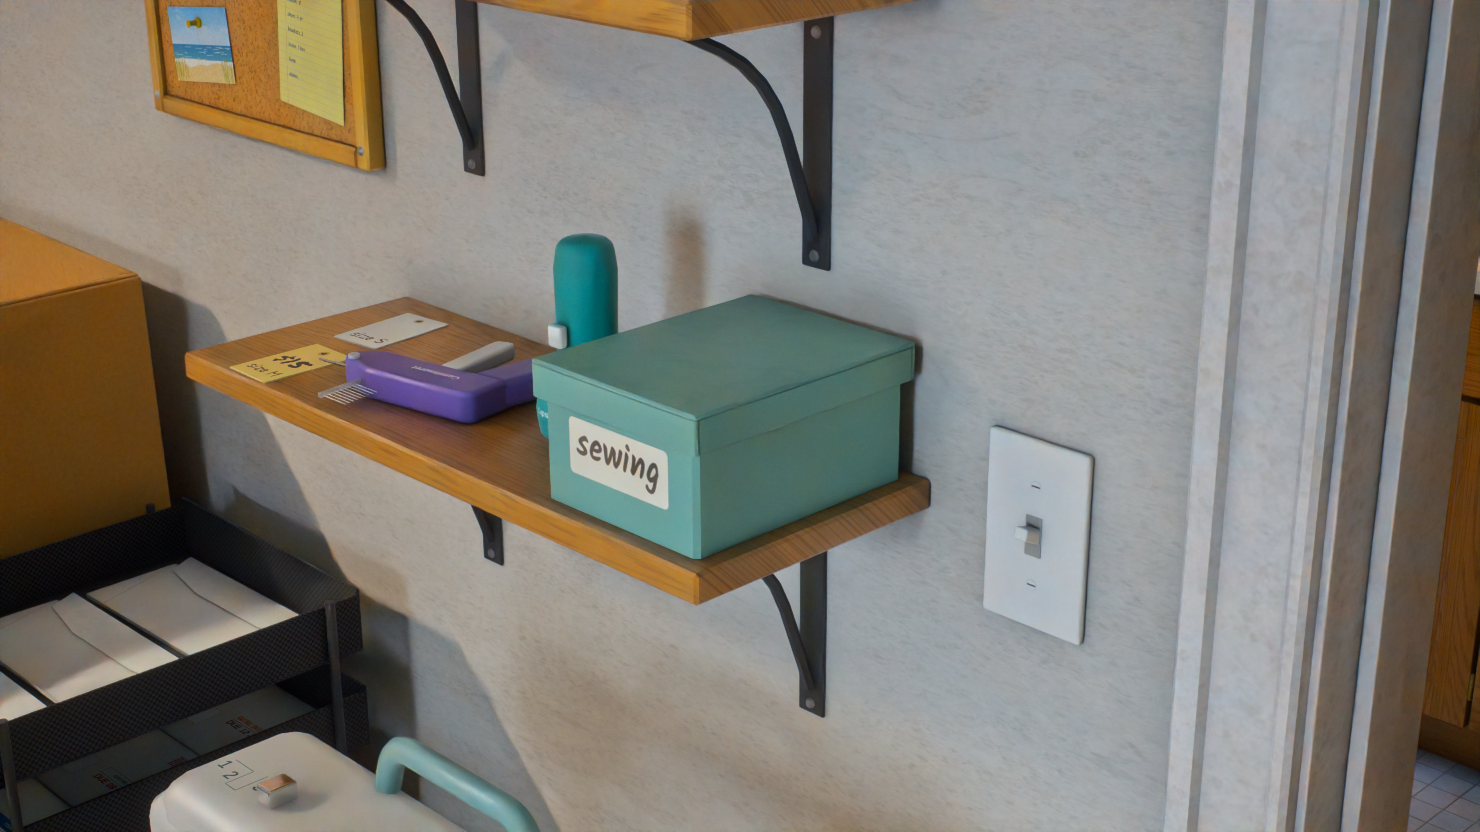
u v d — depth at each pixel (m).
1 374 1.688
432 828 1.183
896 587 1.258
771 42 1.219
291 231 1.658
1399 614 1.074
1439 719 3.202
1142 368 1.083
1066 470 1.131
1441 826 3.110
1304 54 0.955
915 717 1.274
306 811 1.201
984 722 1.232
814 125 1.206
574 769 1.558
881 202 1.187
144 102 1.778
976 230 1.141
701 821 1.459
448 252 1.509
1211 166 1.022
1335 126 0.952
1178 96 1.025
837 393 1.146
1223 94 0.982
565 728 1.553
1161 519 1.099
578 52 1.347
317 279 1.648
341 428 1.310
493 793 1.142
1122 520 1.118
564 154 1.384
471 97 1.437
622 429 1.116
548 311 1.440
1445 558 3.109
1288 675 1.047
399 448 1.267
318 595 1.650
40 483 1.733
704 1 0.993
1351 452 1.015
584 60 1.345
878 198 1.188
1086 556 1.139
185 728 1.666
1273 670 1.057
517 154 1.421
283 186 1.650
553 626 1.531
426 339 1.462
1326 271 0.974
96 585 1.732
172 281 1.822
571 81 1.360
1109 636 1.145
